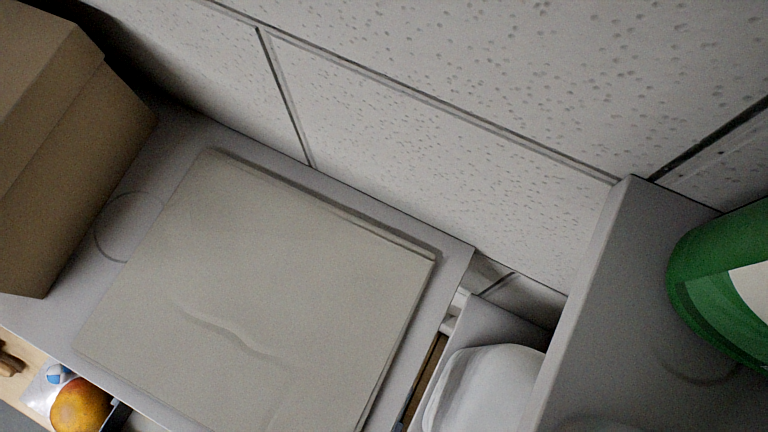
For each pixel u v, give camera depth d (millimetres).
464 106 213
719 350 168
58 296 381
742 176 167
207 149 418
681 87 145
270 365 358
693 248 165
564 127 191
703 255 157
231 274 381
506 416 310
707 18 122
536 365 325
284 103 314
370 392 350
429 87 213
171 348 363
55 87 313
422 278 377
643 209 190
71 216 375
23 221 333
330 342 363
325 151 360
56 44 305
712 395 168
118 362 359
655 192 193
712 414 166
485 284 489
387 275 379
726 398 167
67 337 371
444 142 253
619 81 155
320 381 353
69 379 1096
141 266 384
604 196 223
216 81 340
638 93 156
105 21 341
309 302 373
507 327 543
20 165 311
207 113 425
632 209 190
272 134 387
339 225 393
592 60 153
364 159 335
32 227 343
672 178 187
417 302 372
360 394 350
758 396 167
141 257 386
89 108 350
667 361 172
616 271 182
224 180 407
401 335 364
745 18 117
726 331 154
